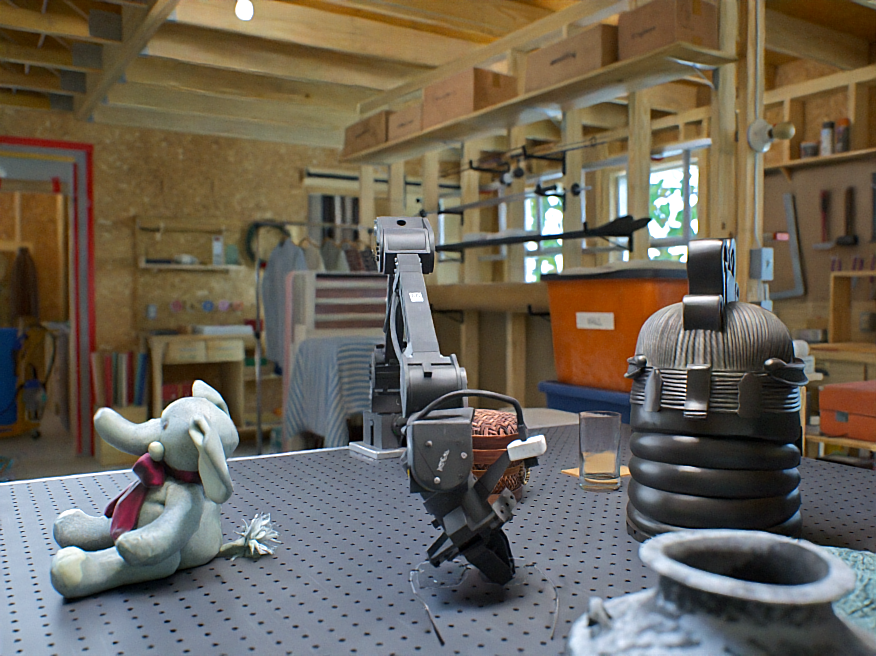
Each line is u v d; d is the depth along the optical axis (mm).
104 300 5800
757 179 2735
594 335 2838
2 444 6259
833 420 2506
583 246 3610
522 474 1188
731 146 2835
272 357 4857
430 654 687
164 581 863
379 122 4390
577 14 3410
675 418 955
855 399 2443
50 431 6872
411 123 4098
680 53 2638
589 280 2790
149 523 877
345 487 1293
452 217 7340
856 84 4411
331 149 6724
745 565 596
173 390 5761
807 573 557
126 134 5848
